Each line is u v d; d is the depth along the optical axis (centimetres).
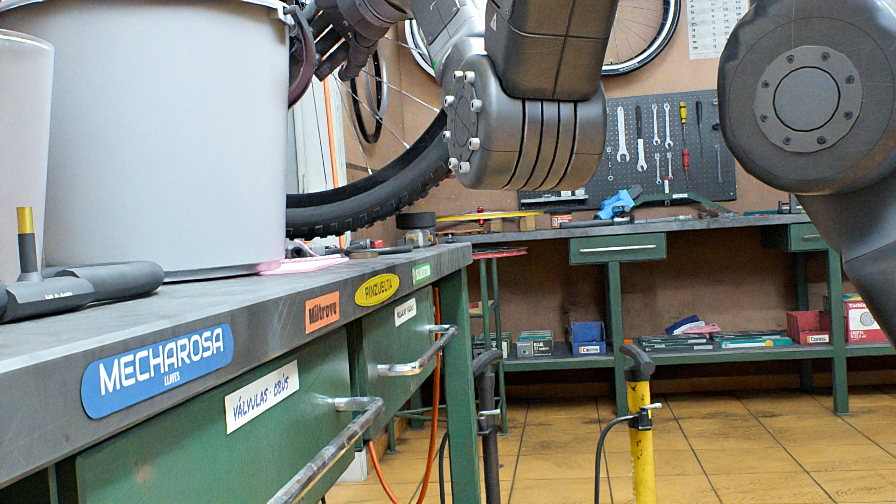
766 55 55.5
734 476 310.8
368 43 95.5
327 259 106.2
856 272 54.8
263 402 54.1
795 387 452.2
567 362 404.1
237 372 48.4
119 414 35.6
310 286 63.1
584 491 305.2
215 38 76.1
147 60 73.7
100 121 73.9
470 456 164.8
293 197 145.6
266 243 82.3
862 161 52.5
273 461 55.4
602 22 57.3
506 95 58.7
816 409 402.6
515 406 452.9
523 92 58.5
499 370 394.2
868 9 51.7
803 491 289.8
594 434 384.0
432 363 119.1
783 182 55.4
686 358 397.1
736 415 401.4
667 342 425.2
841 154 53.1
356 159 359.7
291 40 151.0
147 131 74.3
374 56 390.6
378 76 394.4
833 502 277.6
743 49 56.4
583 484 313.3
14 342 34.9
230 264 78.8
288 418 58.7
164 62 74.1
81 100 73.9
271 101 82.0
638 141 455.6
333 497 317.7
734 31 56.8
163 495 40.6
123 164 74.4
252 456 51.9
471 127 60.8
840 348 388.1
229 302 49.3
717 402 430.8
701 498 289.6
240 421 50.2
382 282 86.6
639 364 182.2
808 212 60.7
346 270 80.6
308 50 87.0
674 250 458.3
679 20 453.7
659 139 455.5
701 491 296.7
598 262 404.9
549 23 56.4
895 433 353.1
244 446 50.8
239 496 49.6
